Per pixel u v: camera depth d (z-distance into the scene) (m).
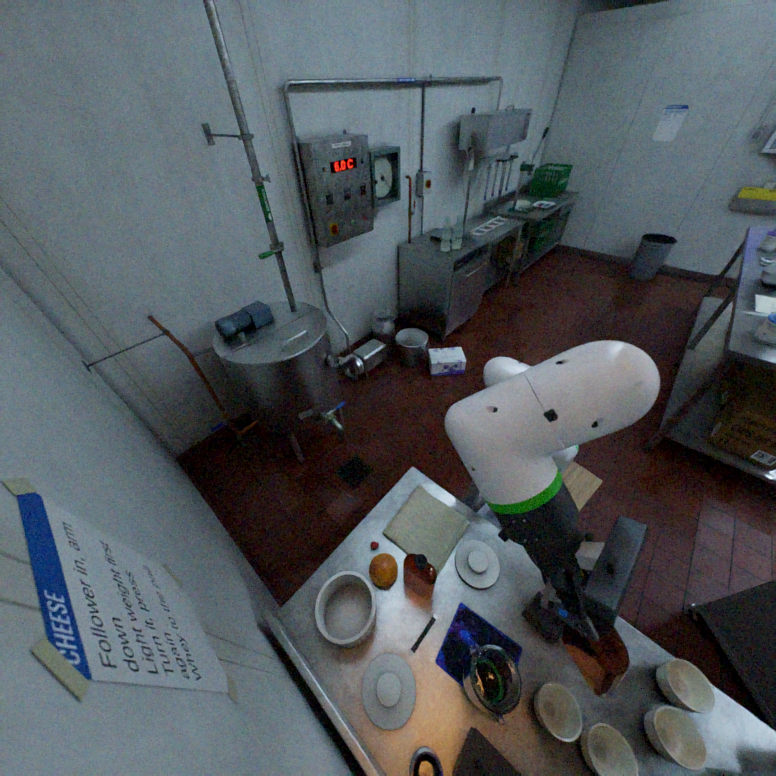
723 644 1.311
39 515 0.295
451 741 0.677
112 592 0.312
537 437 0.338
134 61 1.216
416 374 2.800
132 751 0.205
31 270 1.253
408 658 0.780
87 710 0.197
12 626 0.192
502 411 0.352
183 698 0.295
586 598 0.328
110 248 1.400
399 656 0.773
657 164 3.575
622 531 0.372
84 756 0.175
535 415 0.334
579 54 3.528
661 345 2.962
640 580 1.578
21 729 0.157
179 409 1.970
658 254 3.676
